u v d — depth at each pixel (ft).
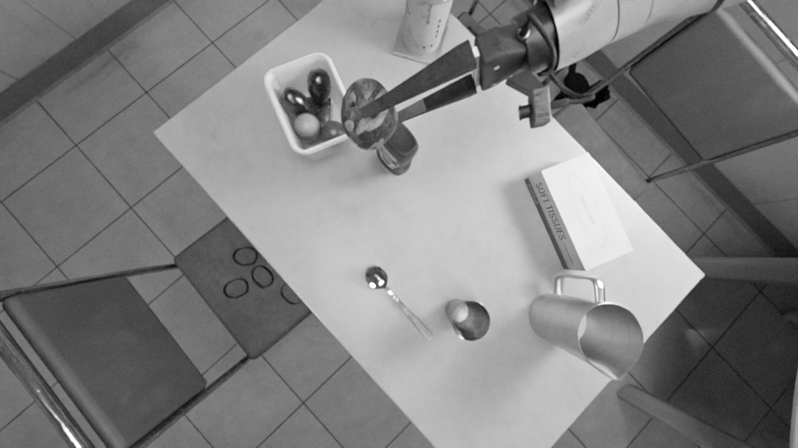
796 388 2.318
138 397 1.873
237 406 4.235
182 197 4.491
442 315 2.109
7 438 4.029
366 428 4.304
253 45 4.802
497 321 2.127
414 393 2.044
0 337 1.569
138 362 2.015
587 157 2.042
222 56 4.753
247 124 2.170
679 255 2.257
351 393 4.342
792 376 4.751
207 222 4.474
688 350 4.697
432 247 2.155
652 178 3.288
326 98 2.035
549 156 2.279
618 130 5.018
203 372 4.256
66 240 4.333
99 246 4.350
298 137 2.062
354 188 2.167
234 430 4.201
